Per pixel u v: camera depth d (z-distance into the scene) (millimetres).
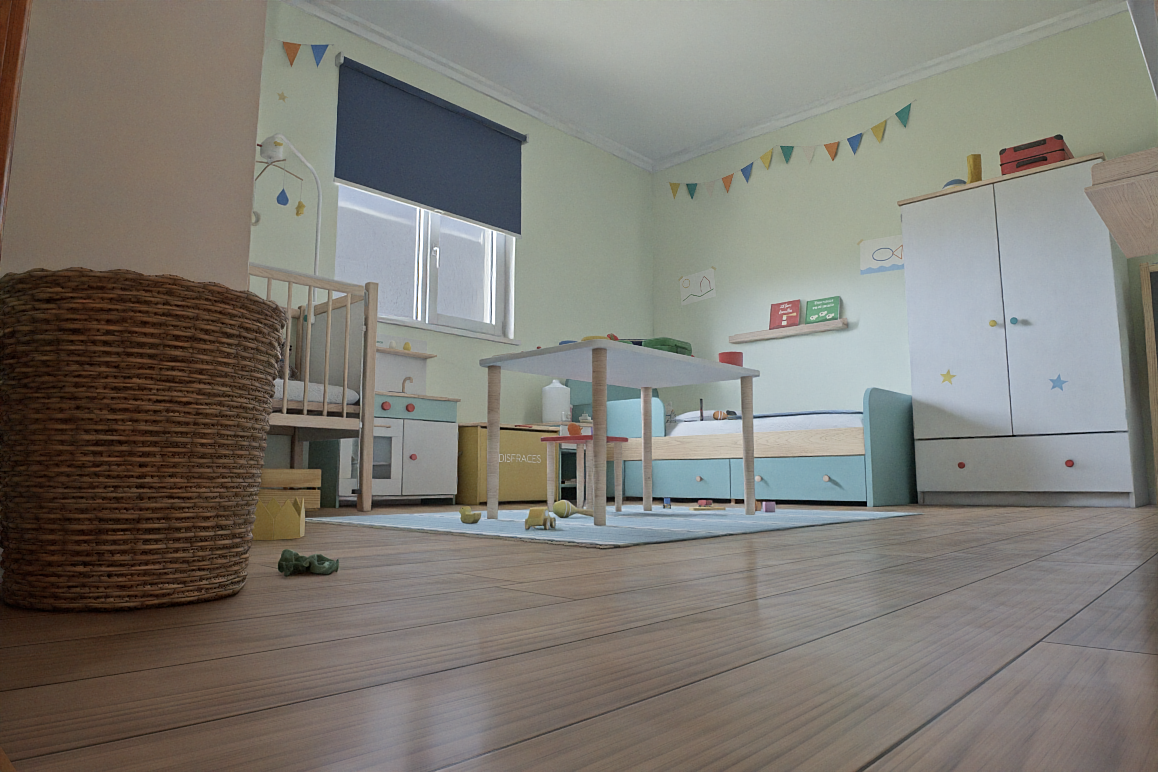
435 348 4120
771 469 3741
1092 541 1499
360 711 427
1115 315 3119
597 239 5203
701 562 1194
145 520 743
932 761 347
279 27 3595
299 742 375
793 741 377
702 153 5388
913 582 948
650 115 4961
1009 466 3357
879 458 3458
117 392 731
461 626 678
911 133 4358
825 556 1273
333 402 2985
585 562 1198
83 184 1016
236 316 812
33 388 726
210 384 784
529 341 4644
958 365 3552
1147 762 337
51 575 719
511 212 4603
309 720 410
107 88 1048
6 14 600
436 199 4190
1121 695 443
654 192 5700
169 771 333
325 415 2903
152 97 1092
